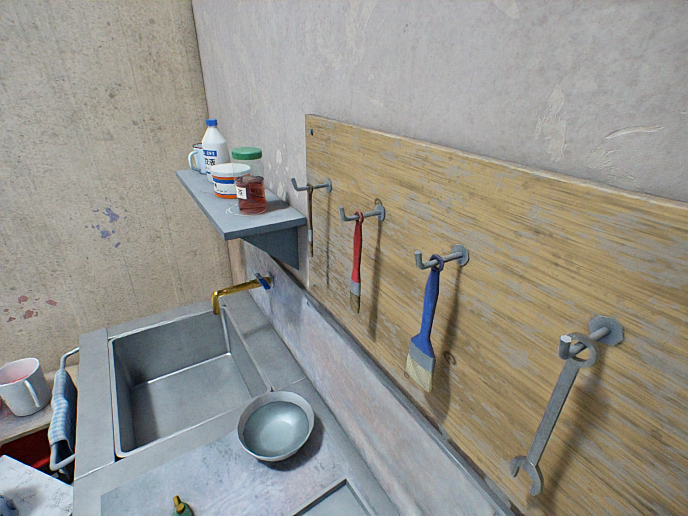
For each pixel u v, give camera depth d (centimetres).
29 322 145.2
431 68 46.1
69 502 98.5
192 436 94.1
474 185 41.8
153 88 134.9
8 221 129.1
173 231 159.5
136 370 135.4
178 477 84.9
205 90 143.4
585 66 32.0
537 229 36.6
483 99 40.9
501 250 40.7
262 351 121.9
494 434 48.3
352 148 61.3
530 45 35.4
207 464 87.7
